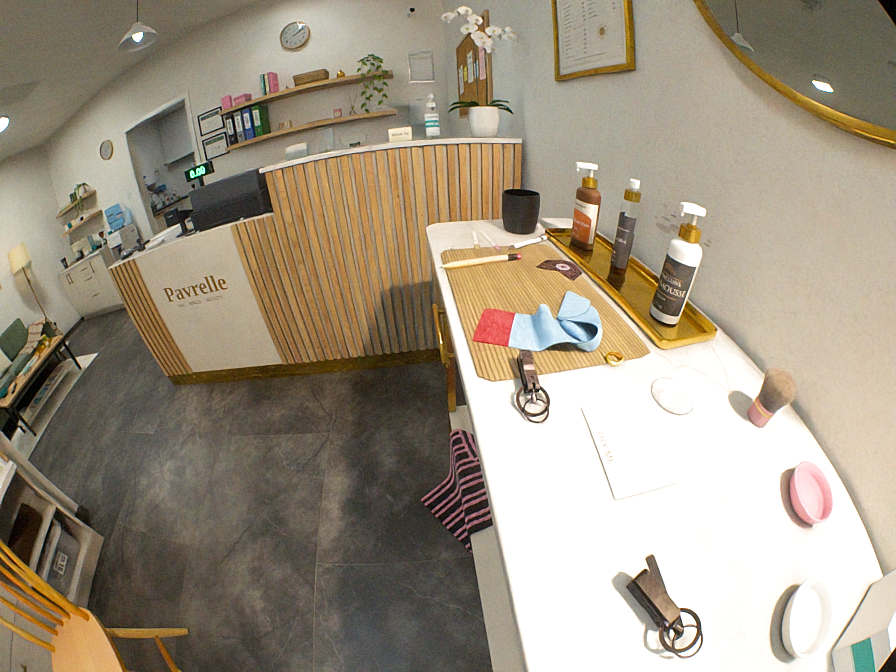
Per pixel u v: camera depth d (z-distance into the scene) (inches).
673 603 4.37
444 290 18.91
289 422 54.67
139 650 14.96
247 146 95.39
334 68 83.23
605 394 11.50
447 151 41.00
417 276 53.29
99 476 38.72
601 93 20.86
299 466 47.00
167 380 64.99
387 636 26.22
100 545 26.46
